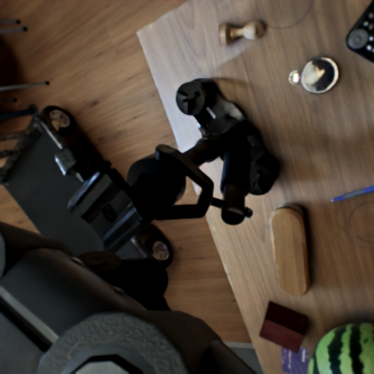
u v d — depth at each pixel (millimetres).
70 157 256
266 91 480
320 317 584
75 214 1747
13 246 51
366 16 382
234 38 457
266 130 502
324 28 418
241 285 639
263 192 495
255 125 507
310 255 547
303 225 493
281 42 447
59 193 1743
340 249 519
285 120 483
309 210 519
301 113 470
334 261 532
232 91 503
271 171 484
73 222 1781
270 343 661
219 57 493
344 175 474
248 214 323
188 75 526
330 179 486
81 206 271
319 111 458
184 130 568
